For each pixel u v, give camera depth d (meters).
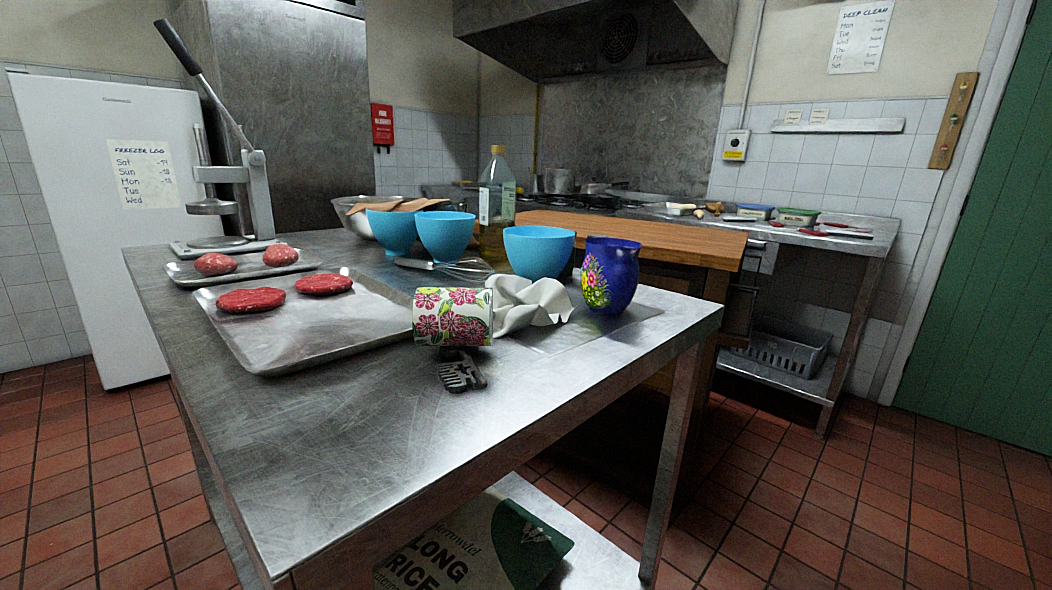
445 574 0.869
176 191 1.920
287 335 0.569
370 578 0.322
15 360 2.105
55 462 1.518
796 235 1.741
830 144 2.103
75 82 1.605
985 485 1.611
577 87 3.052
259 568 0.275
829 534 1.370
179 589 1.104
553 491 1.510
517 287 0.703
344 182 2.318
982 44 1.681
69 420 1.755
